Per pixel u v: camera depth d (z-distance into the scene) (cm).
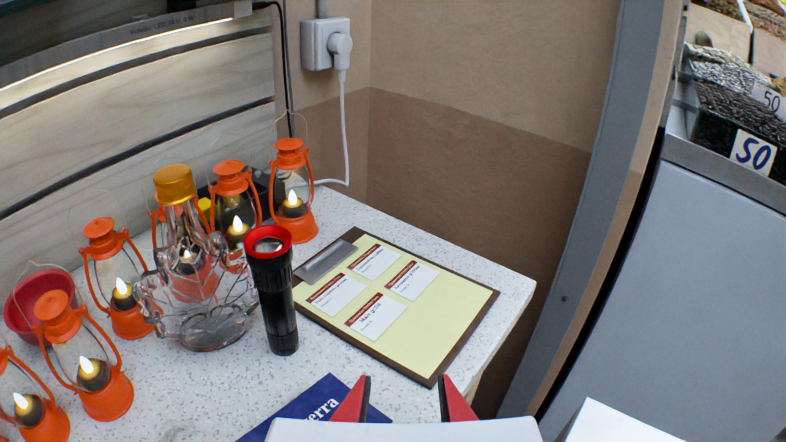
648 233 60.8
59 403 27.7
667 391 67.0
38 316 22.4
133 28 37.6
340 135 81.2
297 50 64.6
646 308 65.4
